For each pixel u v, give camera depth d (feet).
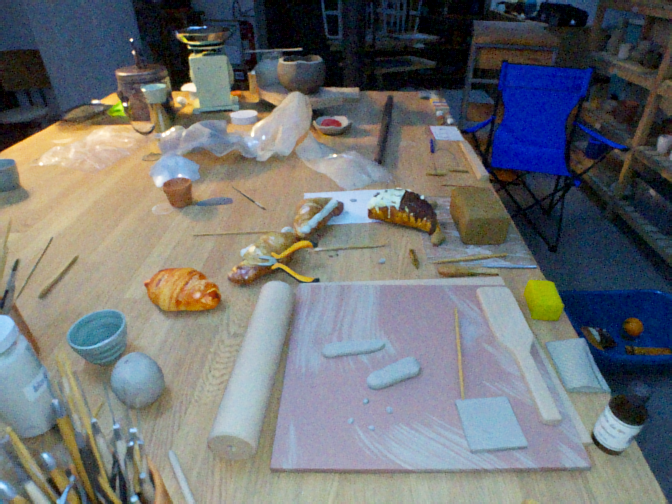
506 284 2.714
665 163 6.936
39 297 2.590
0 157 4.678
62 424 1.226
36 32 8.736
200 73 5.680
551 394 1.930
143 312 2.511
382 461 1.676
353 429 1.796
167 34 12.246
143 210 3.575
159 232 3.274
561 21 12.095
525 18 13.450
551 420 1.775
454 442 1.741
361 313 2.400
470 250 3.040
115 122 5.659
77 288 2.702
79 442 1.252
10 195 3.853
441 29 10.767
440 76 18.011
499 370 2.052
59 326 2.411
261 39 14.405
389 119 5.423
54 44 9.299
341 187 3.914
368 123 5.508
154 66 5.449
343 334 2.264
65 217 3.488
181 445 1.804
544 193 9.625
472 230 3.019
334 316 2.381
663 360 4.750
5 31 8.674
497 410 1.835
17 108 8.904
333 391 1.960
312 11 16.023
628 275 7.047
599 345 5.286
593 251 7.653
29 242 3.168
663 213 7.182
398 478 1.684
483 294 2.460
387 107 5.772
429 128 5.303
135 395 1.850
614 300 5.782
